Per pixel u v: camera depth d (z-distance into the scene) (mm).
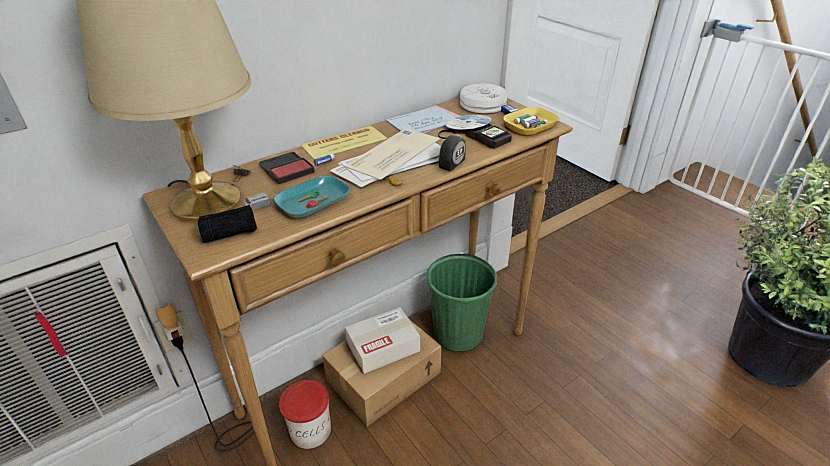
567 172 2787
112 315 1252
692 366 1760
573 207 2512
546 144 1394
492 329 1892
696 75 2372
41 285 1152
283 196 1104
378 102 1421
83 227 1120
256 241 998
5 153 976
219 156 1224
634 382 1708
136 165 1123
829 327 1570
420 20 1376
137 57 811
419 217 1244
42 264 1104
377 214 1138
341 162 1225
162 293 1306
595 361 1776
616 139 2561
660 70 2298
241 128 1223
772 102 3127
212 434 1562
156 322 1330
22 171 1005
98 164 1078
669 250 2256
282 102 1254
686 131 2470
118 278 1210
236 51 939
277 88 1229
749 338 1677
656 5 2200
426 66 1460
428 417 1605
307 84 1270
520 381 1711
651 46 2311
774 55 2821
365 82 1366
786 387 1694
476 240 1891
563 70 2683
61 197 1067
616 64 2420
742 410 1626
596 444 1533
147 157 1129
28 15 902
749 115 3014
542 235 2334
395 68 1401
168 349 1391
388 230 1186
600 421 1594
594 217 2454
